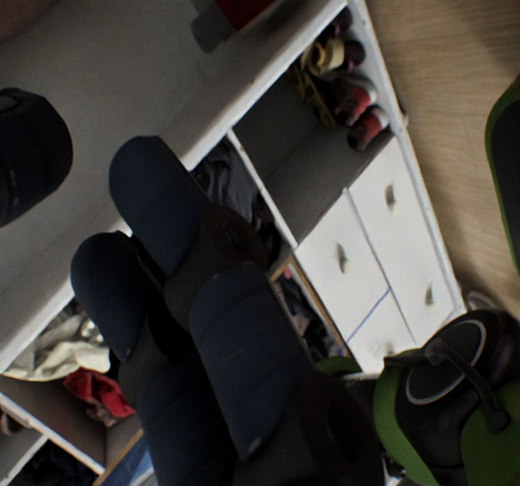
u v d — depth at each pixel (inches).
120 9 47.00
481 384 7.71
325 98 54.88
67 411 40.74
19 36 43.32
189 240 2.64
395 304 54.10
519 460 6.30
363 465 2.04
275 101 57.90
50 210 49.05
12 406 34.53
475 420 7.89
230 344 2.28
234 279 2.46
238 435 2.17
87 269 3.09
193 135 37.20
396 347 56.54
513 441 6.66
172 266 2.69
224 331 2.32
